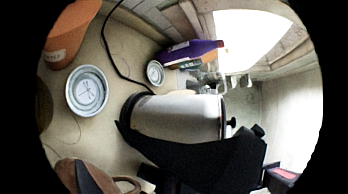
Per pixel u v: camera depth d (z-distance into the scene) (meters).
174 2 0.154
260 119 2.285
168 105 0.166
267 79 1.685
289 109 0.791
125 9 0.129
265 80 1.825
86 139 0.097
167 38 0.331
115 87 0.181
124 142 0.182
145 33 0.261
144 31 0.248
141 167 0.198
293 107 0.659
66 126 0.061
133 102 0.207
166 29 0.275
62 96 0.060
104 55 0.148
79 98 0.094
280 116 1.122
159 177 0.150
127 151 0.182
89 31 0.093
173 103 0.166
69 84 0.070
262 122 2.139
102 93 0.140
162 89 0.363
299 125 0.406
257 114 2.368
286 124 0.841
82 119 0.099
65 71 0.063
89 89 0.115
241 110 2.650
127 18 0.163
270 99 1.647
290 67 0.514
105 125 0.147
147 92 0.255
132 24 0.196
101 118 0.141
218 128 0.105
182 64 0.390
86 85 0.109
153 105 0.178
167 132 0.144
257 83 2.246
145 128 0.161
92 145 0.106
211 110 0.127
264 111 2.038
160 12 0.185
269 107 1.710
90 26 0.089
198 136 0.126
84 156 0.078
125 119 0.182
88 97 0.113
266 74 1.186
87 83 0.111
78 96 0.092
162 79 0.336
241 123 2.650
